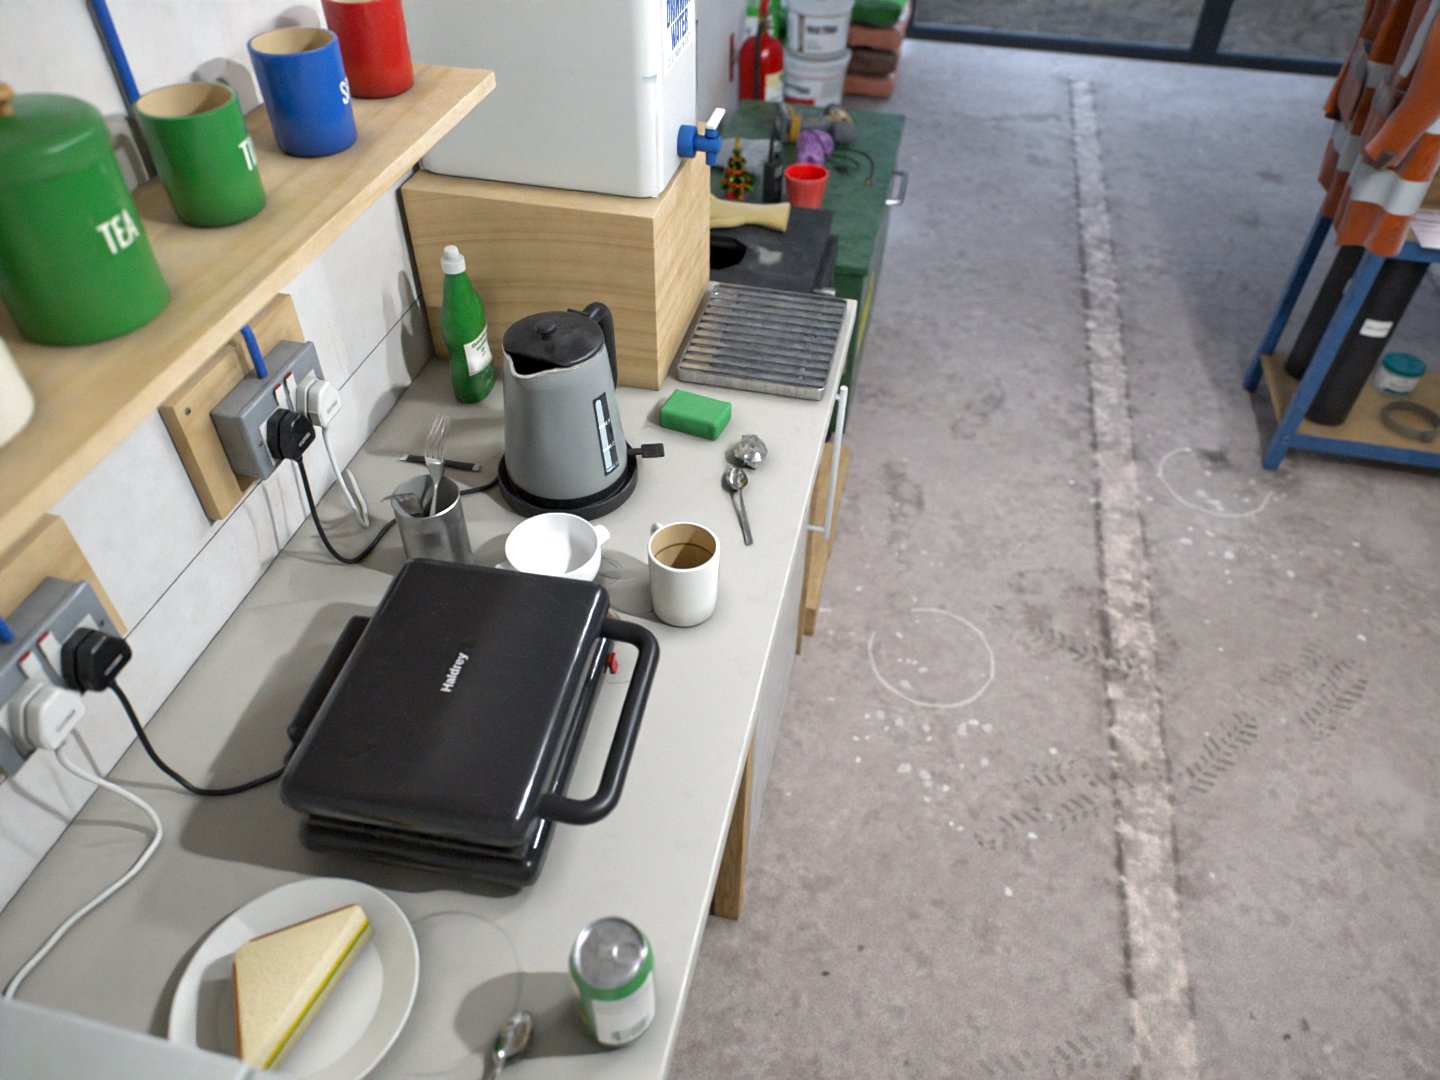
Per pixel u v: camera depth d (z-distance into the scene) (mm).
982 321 3328
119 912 907
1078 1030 1715
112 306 729
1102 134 4449
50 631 835
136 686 1033
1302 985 1775
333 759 885
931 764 2092
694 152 1396
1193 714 2193
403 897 921
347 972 866
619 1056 825
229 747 1034
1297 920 1861
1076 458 2821
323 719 916
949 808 2018
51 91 821
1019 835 1977
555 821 884
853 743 2127
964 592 2445
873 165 2793
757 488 1336
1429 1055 1694
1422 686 2258
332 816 874
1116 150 4328
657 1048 830
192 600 1097
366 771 876
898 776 2070
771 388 1477
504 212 1345
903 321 3321
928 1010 1735
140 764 1018
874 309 3372
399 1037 833
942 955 1804
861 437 2875
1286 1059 1686
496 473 1350
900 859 1937
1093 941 1826
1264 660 2305
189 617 1097
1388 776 2086
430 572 1049
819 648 2312
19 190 656
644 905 918
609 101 1258
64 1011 844
